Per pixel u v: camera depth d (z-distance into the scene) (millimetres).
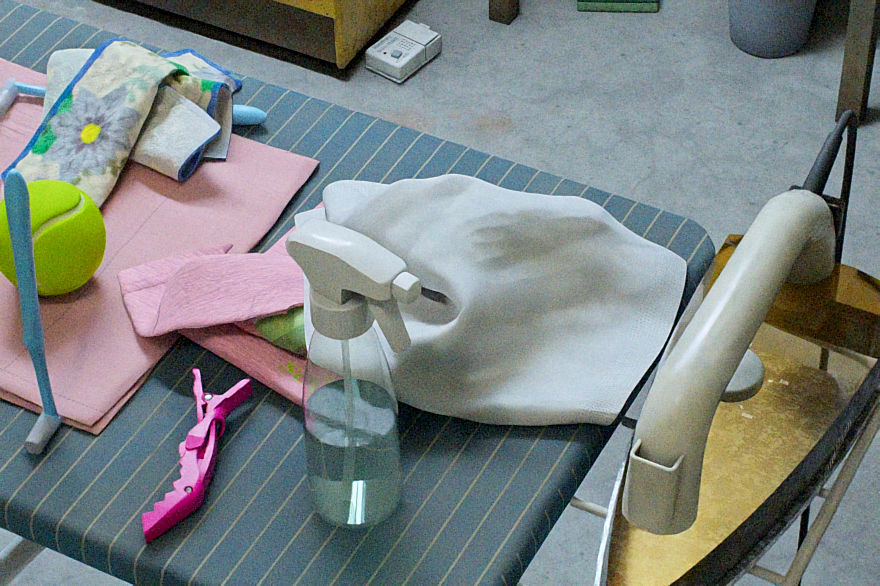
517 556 1097
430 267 1159
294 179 1310
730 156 2689
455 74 2826
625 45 2864
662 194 2639
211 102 1320
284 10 2785
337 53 2775
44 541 1128
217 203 1295
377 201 1193
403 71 2802
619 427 2353
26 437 1162
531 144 2716
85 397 1176
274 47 2878
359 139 1343
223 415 1152
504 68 2833
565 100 2780
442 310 1186
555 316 1203
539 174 1315
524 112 2764
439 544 1100
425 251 1166
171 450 1152
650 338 1206
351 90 2806
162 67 1315
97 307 1229
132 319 1216
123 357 1199
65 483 1137
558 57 2848
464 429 1159
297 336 1173
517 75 2821
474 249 1168
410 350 1143
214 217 1283
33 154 1319
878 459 2310
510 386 1171
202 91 1321
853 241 2568
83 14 2943
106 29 2917
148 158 1305
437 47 2846
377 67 2818
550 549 2228
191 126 1301
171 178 1314
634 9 2913
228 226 1277
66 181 1296
